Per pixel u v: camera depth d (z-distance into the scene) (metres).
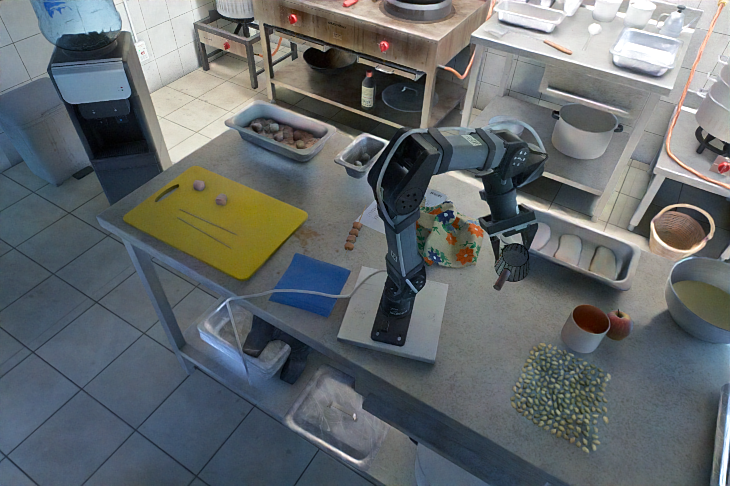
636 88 2.106
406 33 2.494
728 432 0.965
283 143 1.551
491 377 1.034
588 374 1.046
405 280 0.989
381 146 1.511
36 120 2.410
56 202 2.615
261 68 3.715
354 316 1.110
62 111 2.517
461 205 1.410
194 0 3.418
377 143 1.516
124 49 1.843
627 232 2.594
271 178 1.467
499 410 0.983
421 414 1.090
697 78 2.612
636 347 1.096
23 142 2.491
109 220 1.322
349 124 3.223
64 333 2.060
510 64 2.983
